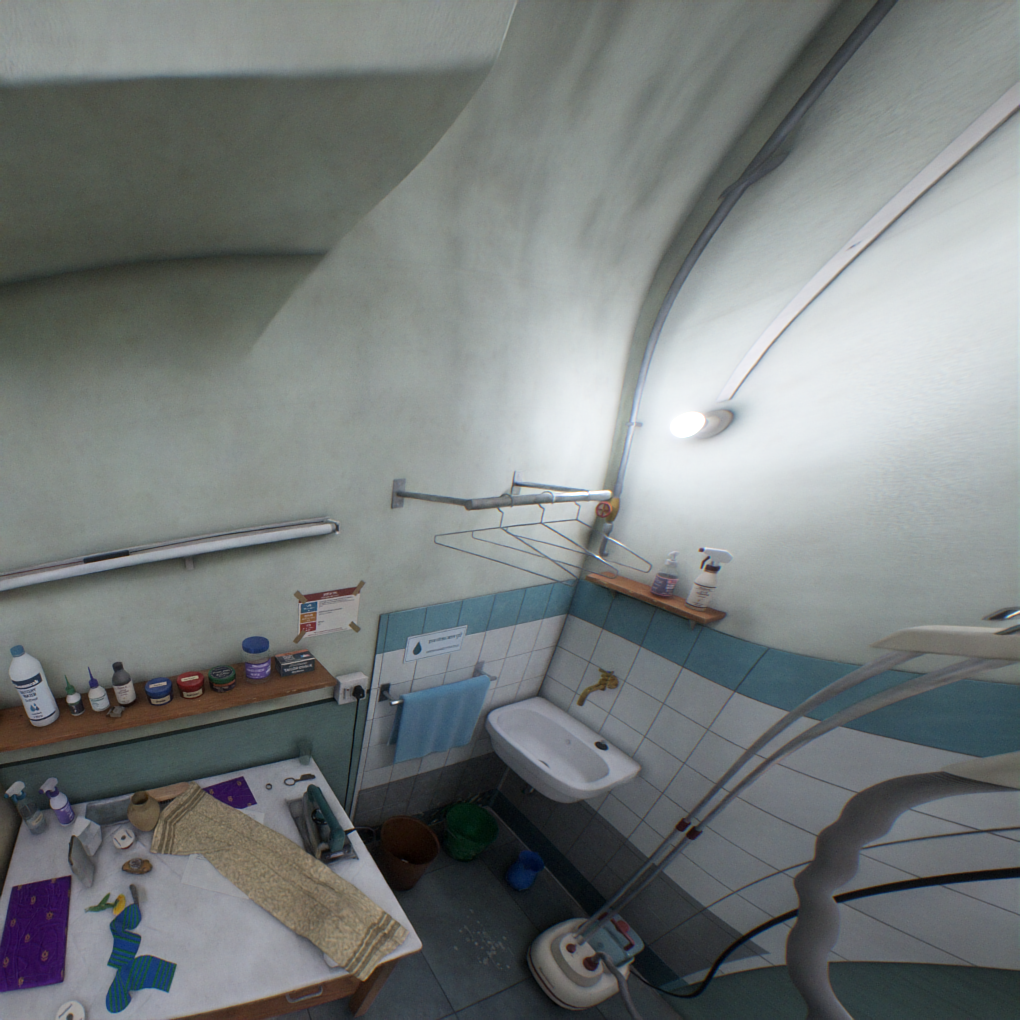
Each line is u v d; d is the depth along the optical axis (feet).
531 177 1.990
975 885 1.915
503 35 0.937
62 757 4.061
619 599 3.516
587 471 3.310
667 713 3.127
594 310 2.492
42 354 2.308
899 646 1.488
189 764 4.411
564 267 2.303
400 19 0.886
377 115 1.037
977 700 1.792
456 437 2.994
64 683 3.610
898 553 1.844
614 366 2.763
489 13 0.915
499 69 1.743
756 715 2.362
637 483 3.036
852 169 1.894
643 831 3.448
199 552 2.953
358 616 3.763
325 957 2.634
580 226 2.165
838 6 1.973
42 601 3.178
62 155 1.090
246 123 1.046
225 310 2.337
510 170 1.959
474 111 1.799
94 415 2.557
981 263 1.724
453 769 5.378
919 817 1.945
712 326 2.206
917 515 1.806
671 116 1.983
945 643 1.434
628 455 2.984
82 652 3.478
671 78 1.913
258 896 3.120
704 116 2.020
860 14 1.936
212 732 4.217
